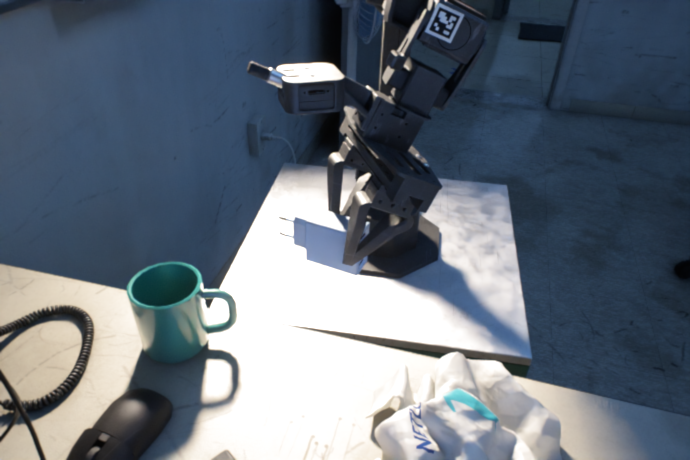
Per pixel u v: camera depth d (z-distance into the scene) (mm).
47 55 957
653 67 2856
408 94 457
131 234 1290
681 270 1936
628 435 587
